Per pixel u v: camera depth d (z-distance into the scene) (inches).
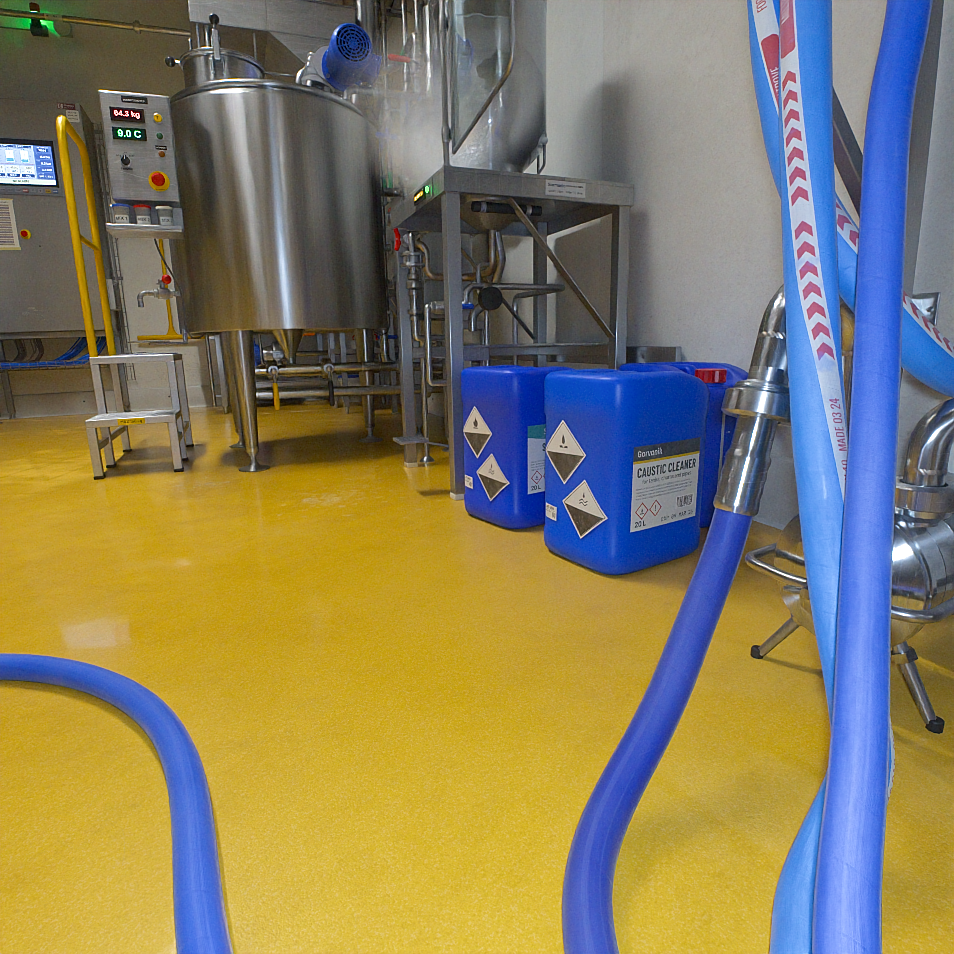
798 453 21.79
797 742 25.94
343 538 55.39
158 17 161.14
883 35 20.37
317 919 18.30
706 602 23.64
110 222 166.86
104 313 99.63
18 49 150.98
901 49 19.79
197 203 78.47
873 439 19.14
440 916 18.36
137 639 36.66
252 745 26.66
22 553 52.85
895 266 19.82
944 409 24.79
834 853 14.25
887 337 19.60
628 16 67.98
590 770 24.68
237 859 20.56
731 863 19.95
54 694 30.75
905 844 20.34
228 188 76.96
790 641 34.70
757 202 54.66
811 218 21.27
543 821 22.06
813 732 26.56
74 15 153.91
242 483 78.76
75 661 31.41
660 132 65.50
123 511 66.25
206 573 47.40
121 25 148.77
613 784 20.73
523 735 27.04
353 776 24.63
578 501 45.78
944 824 21.09
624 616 38.52
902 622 25.05
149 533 58.05
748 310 57.15
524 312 100.98
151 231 72.52
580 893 17.37
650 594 41.74
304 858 20.60
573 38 78.68
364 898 19.02
